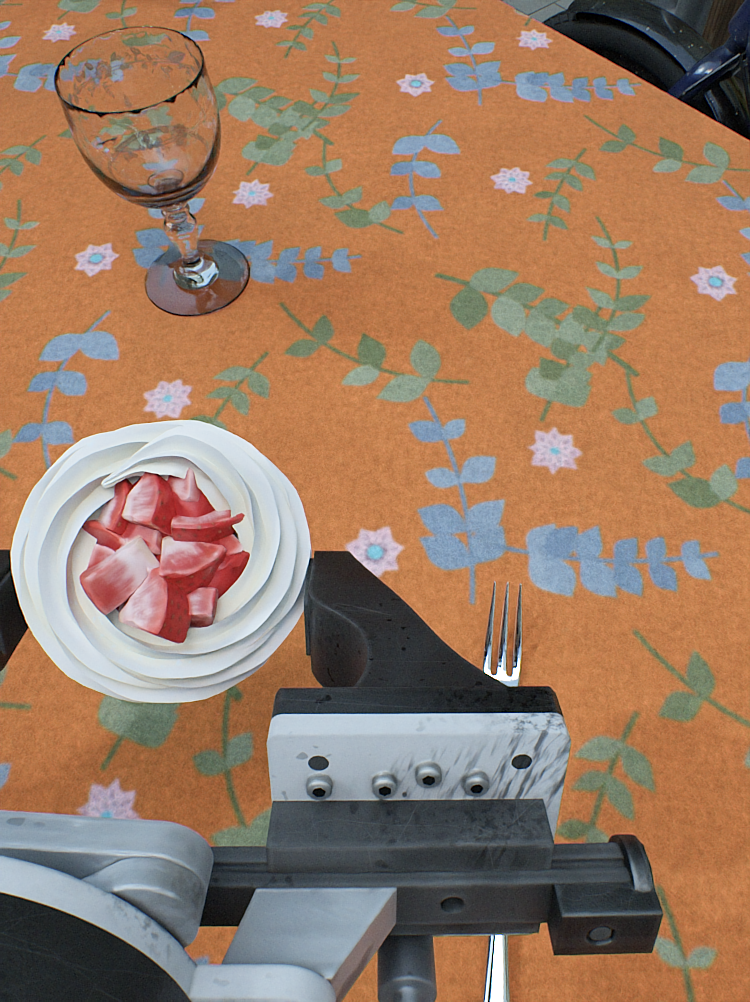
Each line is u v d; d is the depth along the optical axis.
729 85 0.935
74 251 0.495
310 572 0.167
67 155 0.545
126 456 0.163
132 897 0.082
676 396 0.430
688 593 0.371
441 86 0.578
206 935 0.302
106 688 0.160
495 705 0.107
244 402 0.432
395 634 0.140
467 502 0.398
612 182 0.520
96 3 0.648
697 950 0.297
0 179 0.533
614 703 0.346
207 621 0.155
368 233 0.499
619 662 0.355
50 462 0.415
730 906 0.304
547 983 0.292
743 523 0.390
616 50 1.006
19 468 0.413
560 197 0.513
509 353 0.447
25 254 0.495
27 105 0.576
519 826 0.103
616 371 0.439
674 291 0.470
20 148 0.550
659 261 0.482
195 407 0.431
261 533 0.162
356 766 0.104
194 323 0.462
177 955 0.084
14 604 0.166
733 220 0.500
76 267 0.488
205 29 0.623
